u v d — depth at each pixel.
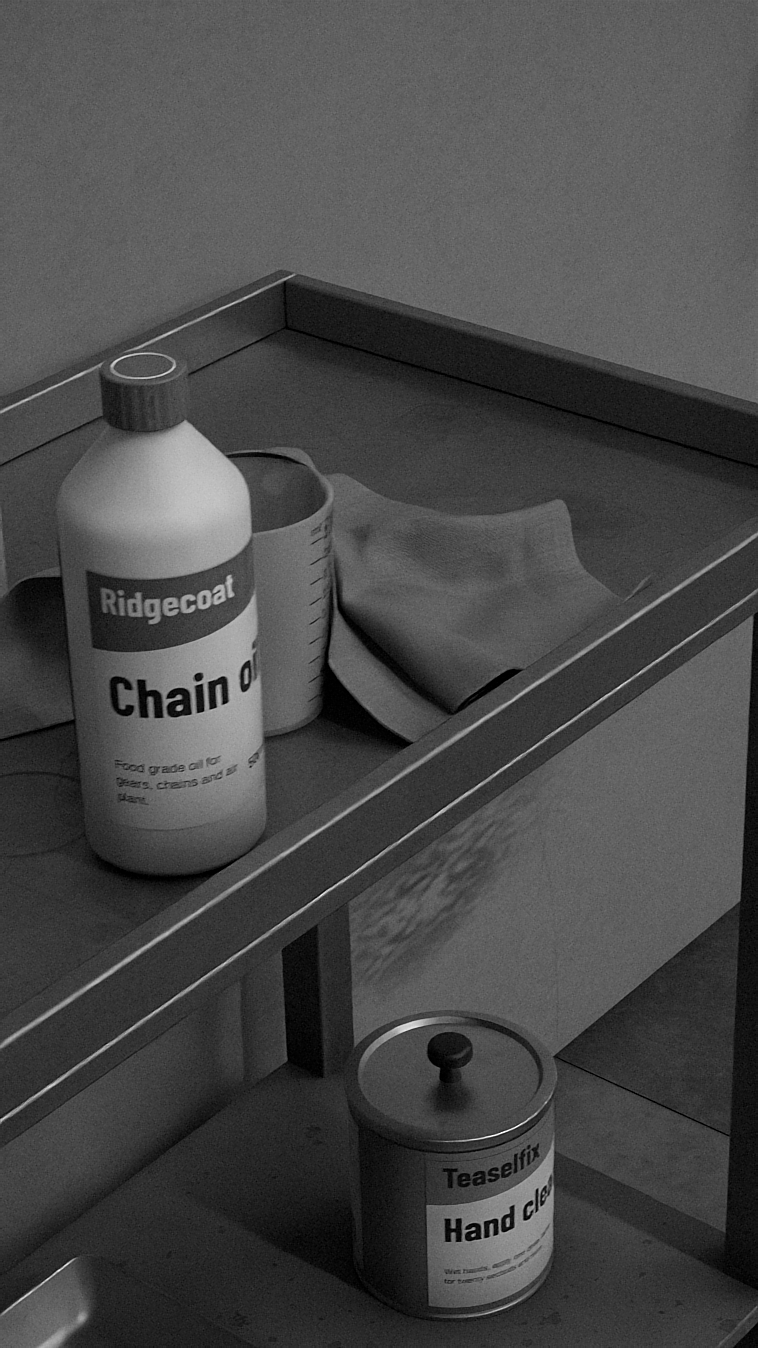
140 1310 1.466
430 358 1.427
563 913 1.975
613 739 1.958
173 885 1.028
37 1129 1.573
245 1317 1.493
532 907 1.938
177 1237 1.550
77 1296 1.484
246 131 1.462
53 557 1.260
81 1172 1.618
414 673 1.138
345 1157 1.606
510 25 1.616
